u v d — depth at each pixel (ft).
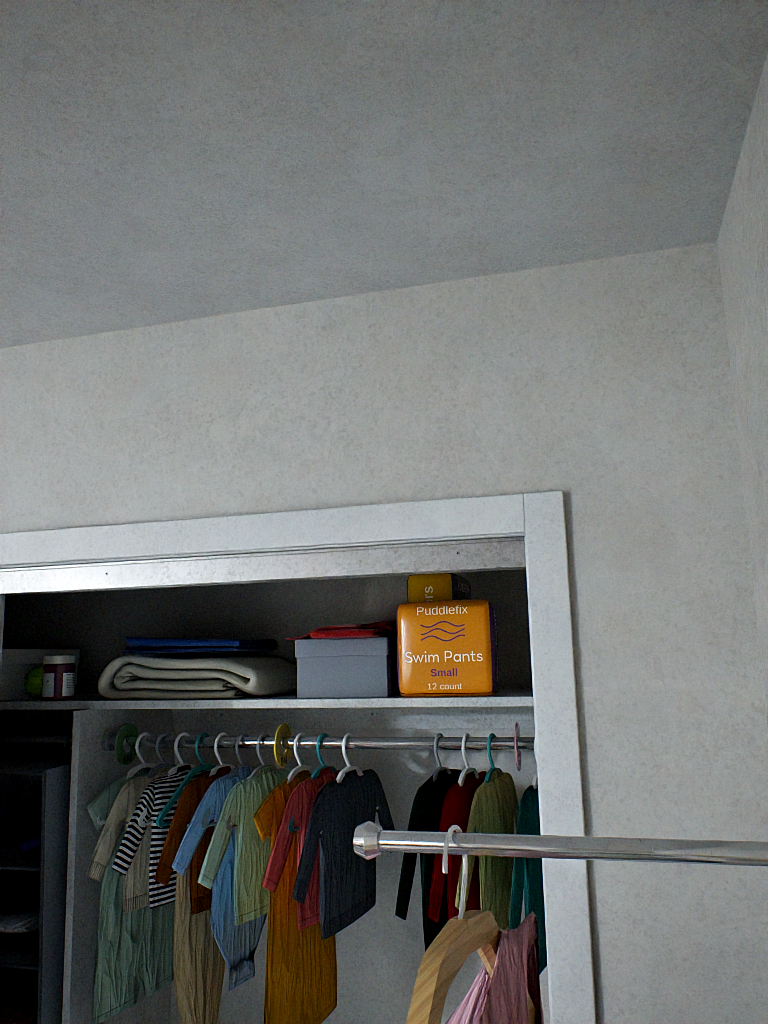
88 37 2.440
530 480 3.833
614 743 3.545
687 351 3.731
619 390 3.787
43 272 3.908
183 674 5.710
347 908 5.087
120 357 4.584
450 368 4.033
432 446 3.993
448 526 3.865
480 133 2.945
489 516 3.819
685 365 3.723
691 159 3.130
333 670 5.355
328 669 5.363
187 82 2.645
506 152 3.062
